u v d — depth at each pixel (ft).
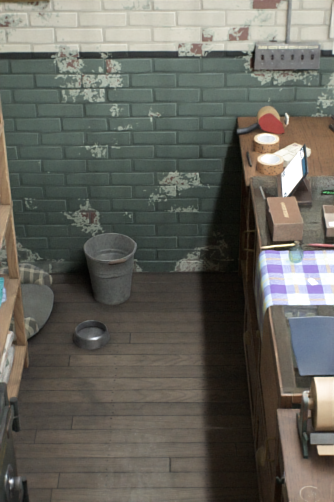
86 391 14.518
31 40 14.912
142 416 14.050
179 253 16.963
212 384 14.628
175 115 15.582
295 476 8.958
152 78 15.236
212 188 16.277
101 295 16.279
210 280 16.944
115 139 15.798
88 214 16.553
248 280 14.258
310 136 14.880
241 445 13.538
